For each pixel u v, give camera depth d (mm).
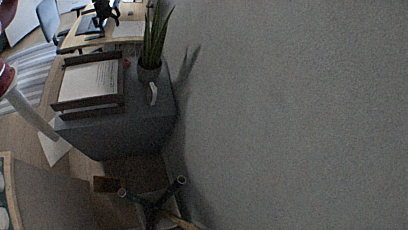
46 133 637
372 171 85
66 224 310
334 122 147
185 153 700
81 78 440
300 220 188
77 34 564
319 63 156
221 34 347
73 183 560
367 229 60
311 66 169
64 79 398
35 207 164
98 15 411
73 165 815
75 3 1379
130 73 663
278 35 208
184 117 648
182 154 745
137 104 607
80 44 558
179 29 600
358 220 83
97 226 639
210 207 532
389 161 61
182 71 611
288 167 225
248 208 327
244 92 310
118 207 848
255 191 304
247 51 282
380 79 74
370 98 92
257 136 291
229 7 298
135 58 720
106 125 523
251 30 259
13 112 537
